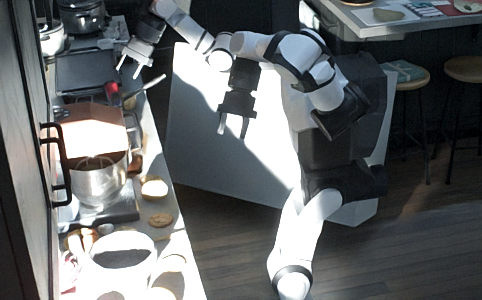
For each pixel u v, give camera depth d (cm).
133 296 214.4
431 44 439.7
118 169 240.2
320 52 194.2
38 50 177.6
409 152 463.5
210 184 410.1
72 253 224.2
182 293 214.9
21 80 128.6
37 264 104.4
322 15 457.3
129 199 251.5
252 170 397.6
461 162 450.2
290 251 257.8
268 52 196.1
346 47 427.4
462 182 430.5
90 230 237.6
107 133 233.7
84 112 235.5
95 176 236.0
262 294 351.8
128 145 254.4
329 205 246.6
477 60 420.2
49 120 176.6
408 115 458.4
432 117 463.3
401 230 391.9
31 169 123.6
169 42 588.5
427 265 365.3
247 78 212.8
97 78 341.4
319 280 359.1
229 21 592.4
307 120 225.6
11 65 116.0
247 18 594.8
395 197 419.9
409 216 402.9
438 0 423.7
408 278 357.3
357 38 425.5
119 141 235.9
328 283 356.8
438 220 398.3
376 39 429.6
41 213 129.1
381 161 395.8
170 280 220.3
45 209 137.9
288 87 232.0
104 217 243.2
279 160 389.9
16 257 97.1
